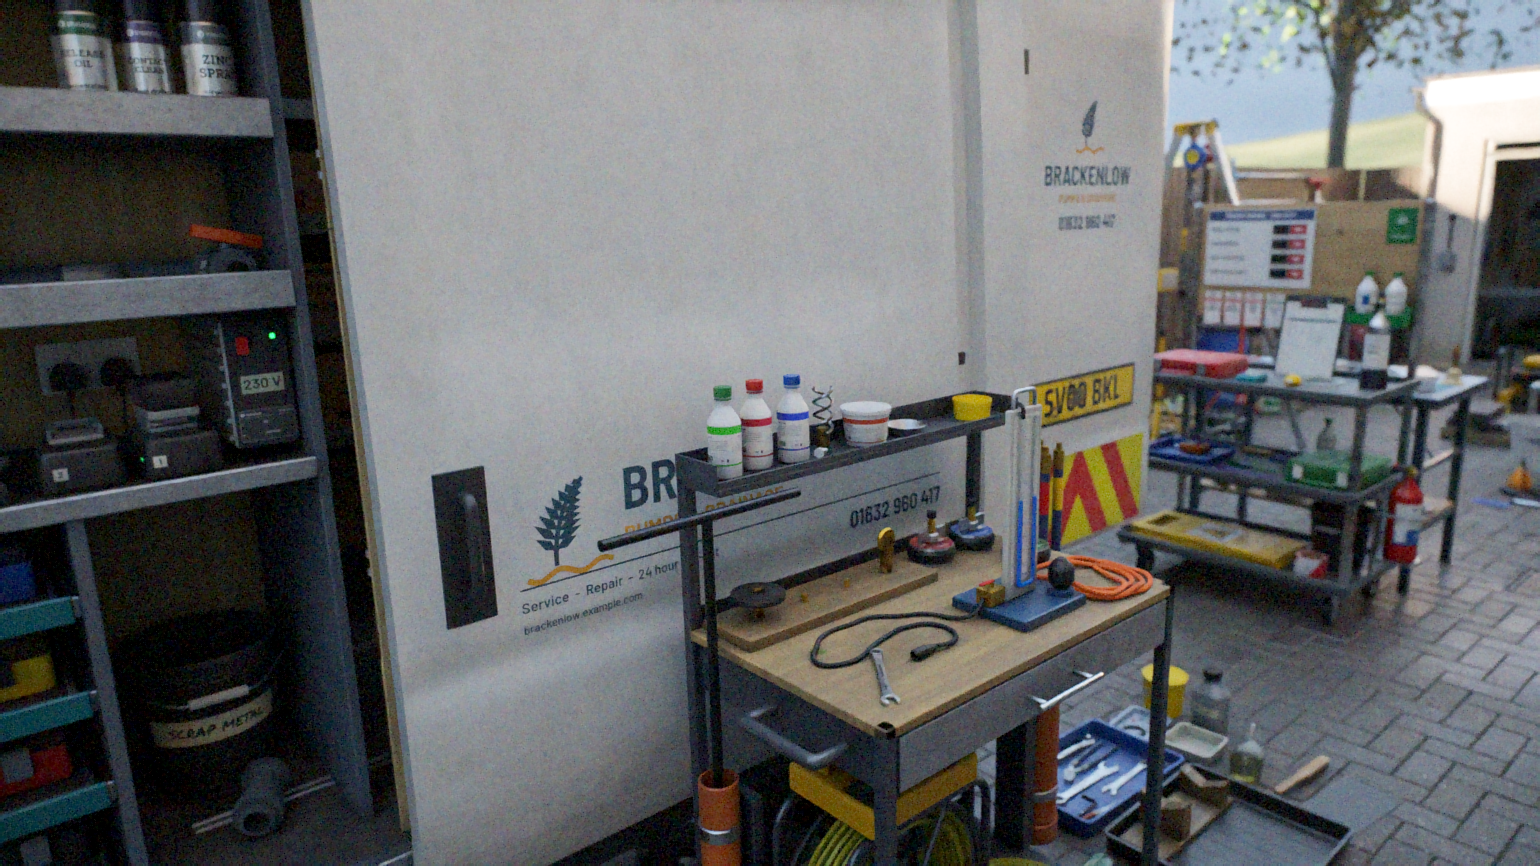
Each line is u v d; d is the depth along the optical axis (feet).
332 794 5.689
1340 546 12.206
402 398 4.566
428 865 5.001
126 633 5.947
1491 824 8.169
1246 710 10.090
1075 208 8.793
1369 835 8.071
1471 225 28.902
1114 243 9.281
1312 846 7.931
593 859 5.889
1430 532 15.216
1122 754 9.319
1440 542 14.788
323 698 5.672
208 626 6.094
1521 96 27.473
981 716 4.901
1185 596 13.033
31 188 4.946
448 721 4.935
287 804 5.603
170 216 5.346
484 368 4.808
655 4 5.262
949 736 4.752
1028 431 5.552
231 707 5.572
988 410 6.625
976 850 5.896
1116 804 8.274
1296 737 9.568
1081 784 8.811
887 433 6.306
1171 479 18.466
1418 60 55.324
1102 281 9.245
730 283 5.746
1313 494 11.629
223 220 5.511
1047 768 7.199
